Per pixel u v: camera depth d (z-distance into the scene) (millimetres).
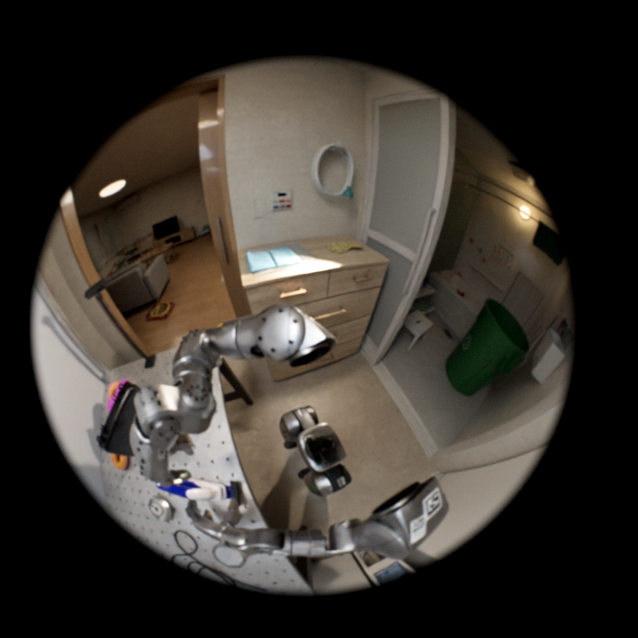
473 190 979
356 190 865
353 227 1067
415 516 55
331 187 815
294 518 599
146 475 93
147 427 101
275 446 973
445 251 1624
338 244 919
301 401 1214
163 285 2148
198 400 160
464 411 991
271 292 713
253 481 782
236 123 375
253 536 118
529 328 837
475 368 925
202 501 246
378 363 1427
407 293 849
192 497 185
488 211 978
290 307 209
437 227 563
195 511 162
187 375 184
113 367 821
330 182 789
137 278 1610
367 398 1214
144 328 1708
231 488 292
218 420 442
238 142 468
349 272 791
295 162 648
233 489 286
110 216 2039
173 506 200
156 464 105
